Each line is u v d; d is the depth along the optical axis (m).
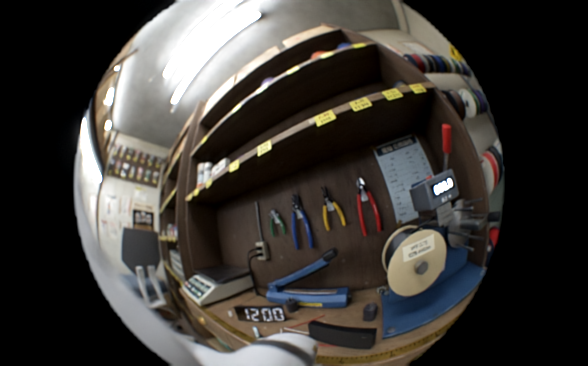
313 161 0.525
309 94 0.542
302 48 0.505
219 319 0.249
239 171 0.489
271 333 0.207
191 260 0.567
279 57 0.555
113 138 0.561
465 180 0.133
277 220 0.590
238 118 0.607
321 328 0.167
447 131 0.095
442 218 0.128
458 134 0.123
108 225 0.423
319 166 0.540
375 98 0.240
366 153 0.449
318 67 0.401
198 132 0.868
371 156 0.438
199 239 0.671
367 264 0.371
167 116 1.051
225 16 0.313
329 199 0.477
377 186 0.411
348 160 0.482
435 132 0.238
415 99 0.210
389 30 0.349
